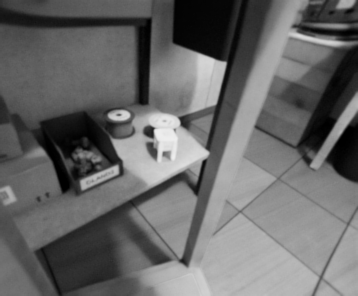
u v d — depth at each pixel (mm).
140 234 791
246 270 729
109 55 876
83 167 617
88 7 283
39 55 713
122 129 799
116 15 312
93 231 779
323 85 1126
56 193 568
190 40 796
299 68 1185
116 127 790
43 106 807
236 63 280
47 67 748
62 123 701
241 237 828
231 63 619
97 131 699
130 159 727
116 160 661
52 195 562
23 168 482
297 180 1124
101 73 893
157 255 738
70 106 878
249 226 871
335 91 1320
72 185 583
